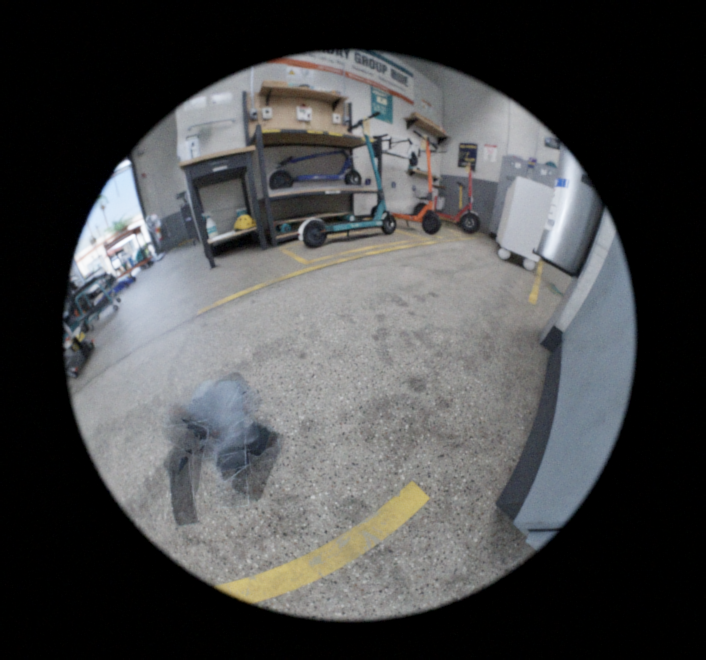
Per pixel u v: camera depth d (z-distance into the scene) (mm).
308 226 1181
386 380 435
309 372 457
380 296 728
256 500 228
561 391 236
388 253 1167
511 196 1051
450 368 451
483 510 191
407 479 264
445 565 129
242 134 954
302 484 262
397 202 2576
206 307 729
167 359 480
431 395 396
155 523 123
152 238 3076
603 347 140
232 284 900
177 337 571
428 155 1342
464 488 233
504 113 946
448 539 167
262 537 177
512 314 641
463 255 1254
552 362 386
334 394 410
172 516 153
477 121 1384
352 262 1029
